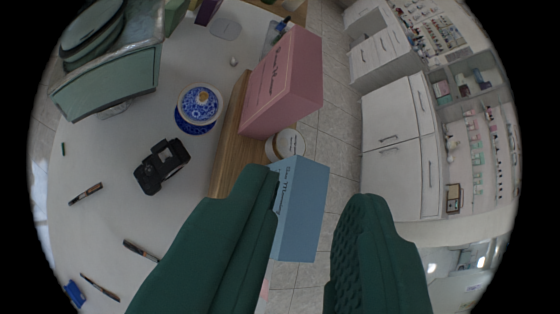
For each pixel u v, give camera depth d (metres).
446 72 1.049
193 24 0.502
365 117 1.837
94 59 0.163
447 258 3.723
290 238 0.257
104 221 0.320
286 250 0.251
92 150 0.328
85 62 0.152
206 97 0.386
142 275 0.338
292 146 0.418
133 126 0.394
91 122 0.331
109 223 0.327
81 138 0.310
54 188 0.232
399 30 1.365
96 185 0.315
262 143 0.445
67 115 0.208
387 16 1.511
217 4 0.447
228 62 0.540
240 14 0.593
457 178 1.085
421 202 1.131
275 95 0.294
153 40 0.218
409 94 1.390
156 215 0.393
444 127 1.188
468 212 0.894
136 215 0.368
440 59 1.303
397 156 1.421
